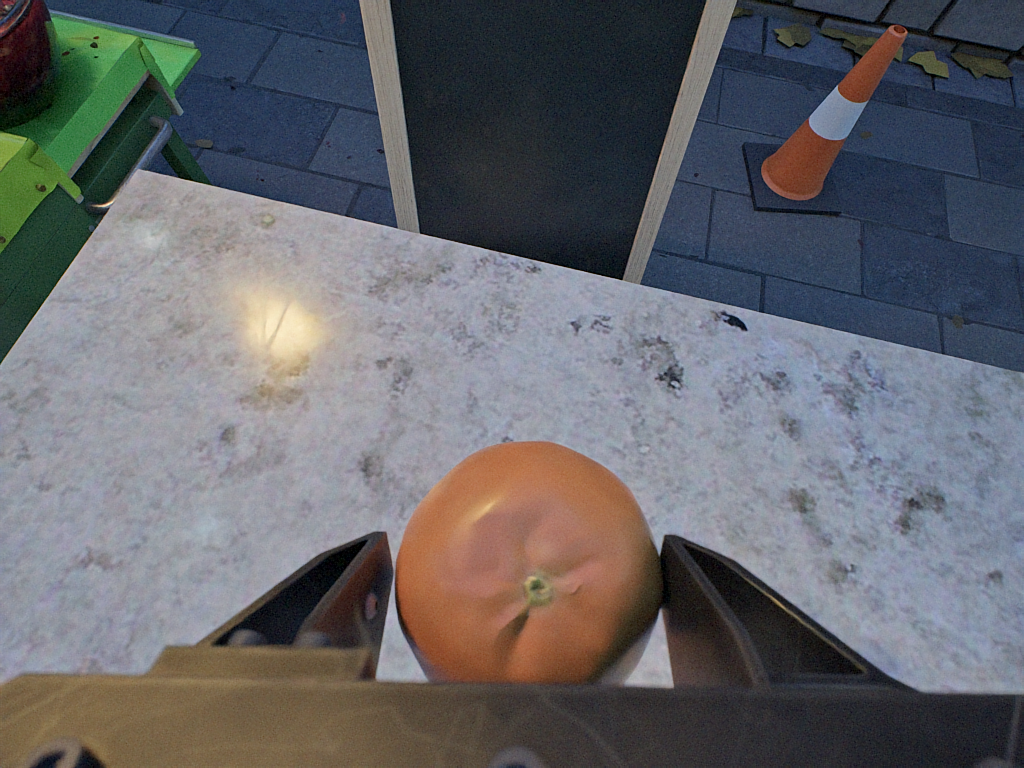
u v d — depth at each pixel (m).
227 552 0.342
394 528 0.354
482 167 0.838
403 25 0.669
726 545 0.361
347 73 1.653
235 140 1.521
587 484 0.107
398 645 0.327
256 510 0.353
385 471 0.368
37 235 0.610
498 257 0.444
